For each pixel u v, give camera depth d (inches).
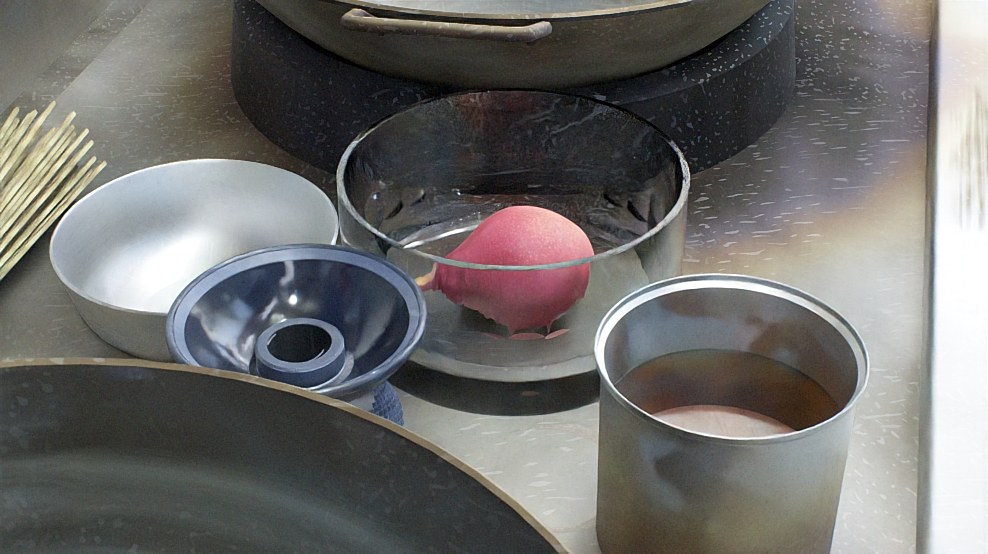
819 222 39.09
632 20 36.71
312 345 31.35
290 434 25.05
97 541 25.59
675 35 38.17
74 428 25.72
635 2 47.38
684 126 40.20
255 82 42.55
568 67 38.35
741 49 41.15
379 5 36.38
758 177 40.85
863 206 39.68
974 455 30.49
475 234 33.64
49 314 36.10
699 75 40.07
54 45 51.03
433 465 23.84
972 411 31.57
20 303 36.45
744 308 29.83
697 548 27.49
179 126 43.19
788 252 38.01
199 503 25.45
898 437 32.45
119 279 36.05
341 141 40.49
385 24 34.02
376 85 39.62
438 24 33.90
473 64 38.06
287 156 41.84
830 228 38.87
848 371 28.35
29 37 49.39
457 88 39.47
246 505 25.25
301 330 31.16
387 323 31.02
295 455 25.02
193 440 25.52
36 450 25.70
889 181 40.66
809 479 26.92
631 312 29.13
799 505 27.16
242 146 42.29
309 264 32.03
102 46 52.00
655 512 27.50
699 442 26.15
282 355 31.30
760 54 41.47
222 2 49.64
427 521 23.83
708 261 37.72
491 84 39.45
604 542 29.40
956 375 32.52
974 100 42.12
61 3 51.13
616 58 38.33
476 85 39.66
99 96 44.62
